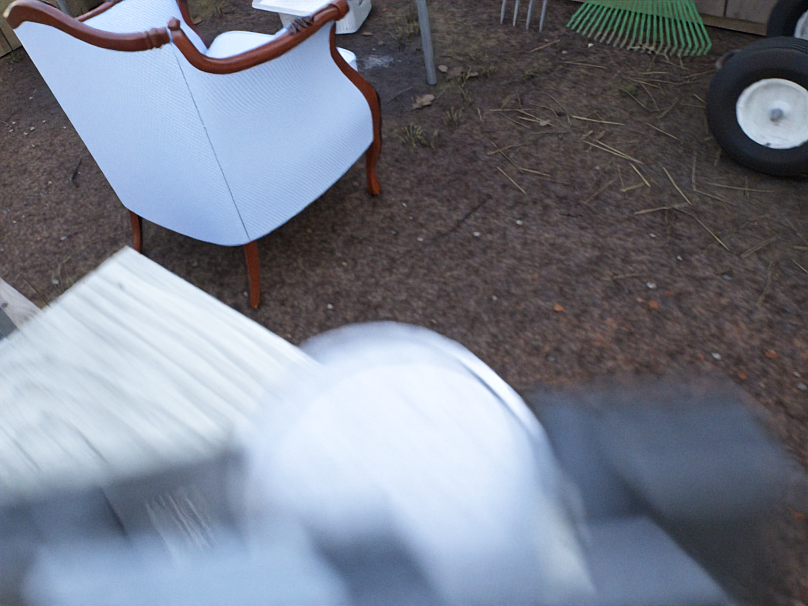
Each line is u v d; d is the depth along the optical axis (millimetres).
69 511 116
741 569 116
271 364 648
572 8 2837
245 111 1575
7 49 3417
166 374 659
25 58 3359
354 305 1861
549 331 1701
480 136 2306
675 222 1892
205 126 1537
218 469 179
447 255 1938
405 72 2680
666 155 2096
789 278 1698
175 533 145
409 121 2435
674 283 1744
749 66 1783
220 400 628
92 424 631
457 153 2260
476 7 2970
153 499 137
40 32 1445
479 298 1810
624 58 2508
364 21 3037
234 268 2039
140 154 1635
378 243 2016
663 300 1712
